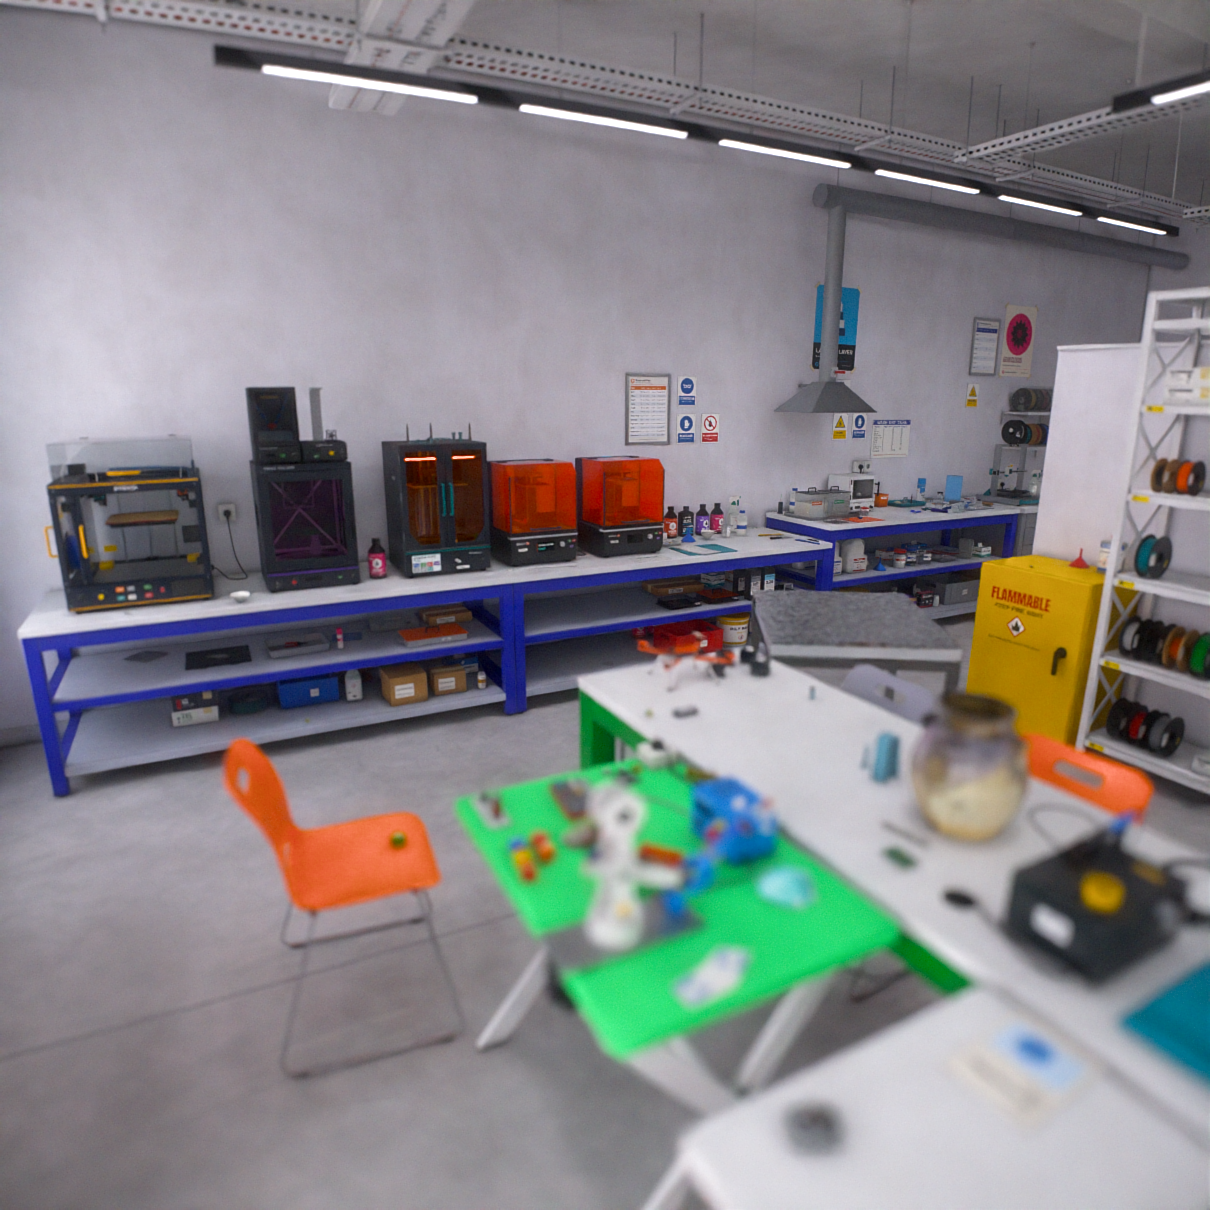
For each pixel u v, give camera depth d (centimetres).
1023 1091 112.8
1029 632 392.9
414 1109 194.3
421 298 440.6
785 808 192.0
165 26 356.0
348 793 354.1
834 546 532.7
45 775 366.8
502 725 428.8
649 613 481.4
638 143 475.7
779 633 323.7
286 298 409.4
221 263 391.8
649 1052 136.9
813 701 259.8
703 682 277.2
